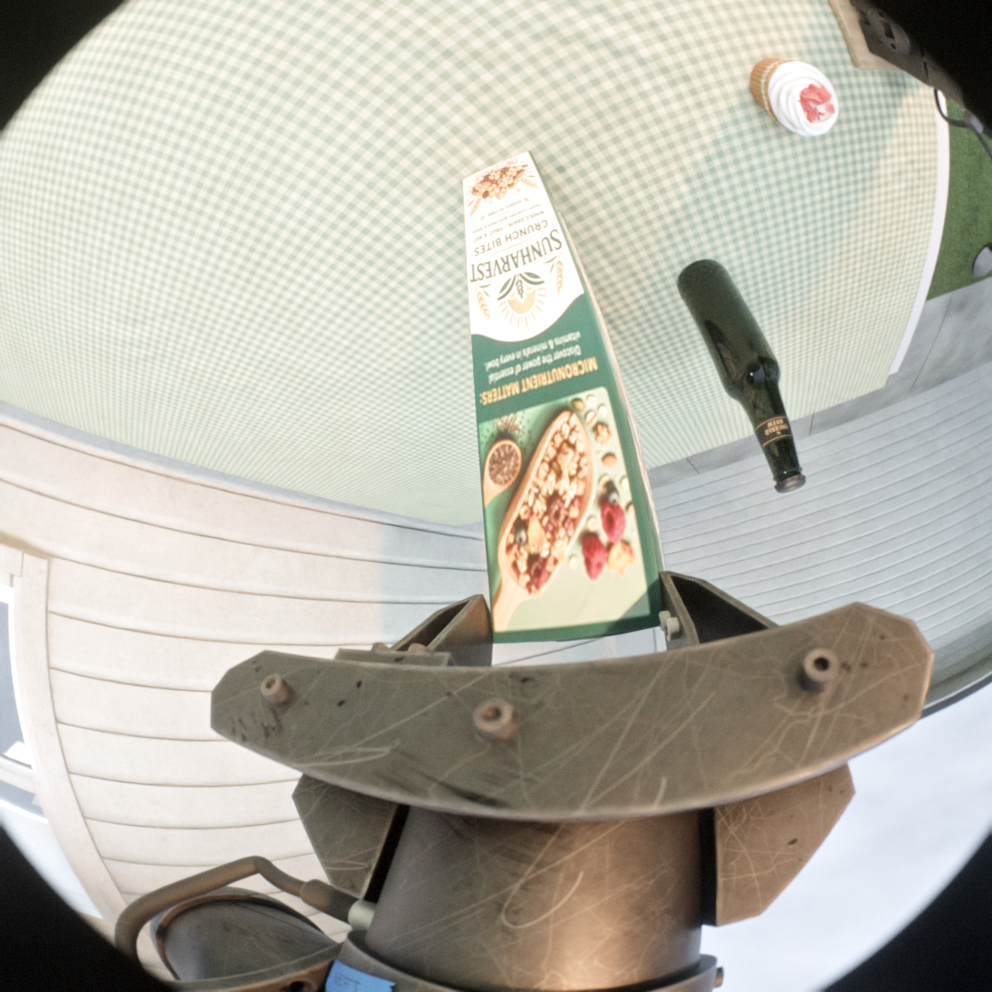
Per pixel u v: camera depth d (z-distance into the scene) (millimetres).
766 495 2937
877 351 396
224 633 637
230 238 224
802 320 362
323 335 365
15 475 298
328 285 303
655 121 171
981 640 974
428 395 500
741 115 146
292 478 713
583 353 133
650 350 438
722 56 102
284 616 762
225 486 741
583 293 141
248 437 539
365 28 95
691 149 188
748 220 243
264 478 698
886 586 1949
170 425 461
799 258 271
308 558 860
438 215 253
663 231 271
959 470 1528
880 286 270
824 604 2336
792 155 164
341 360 409
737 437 704
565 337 139
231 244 230
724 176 205
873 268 248
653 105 158
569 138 193
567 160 211
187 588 600
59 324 201
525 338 147
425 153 199
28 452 332
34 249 100
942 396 1704
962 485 1489
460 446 654
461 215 256
